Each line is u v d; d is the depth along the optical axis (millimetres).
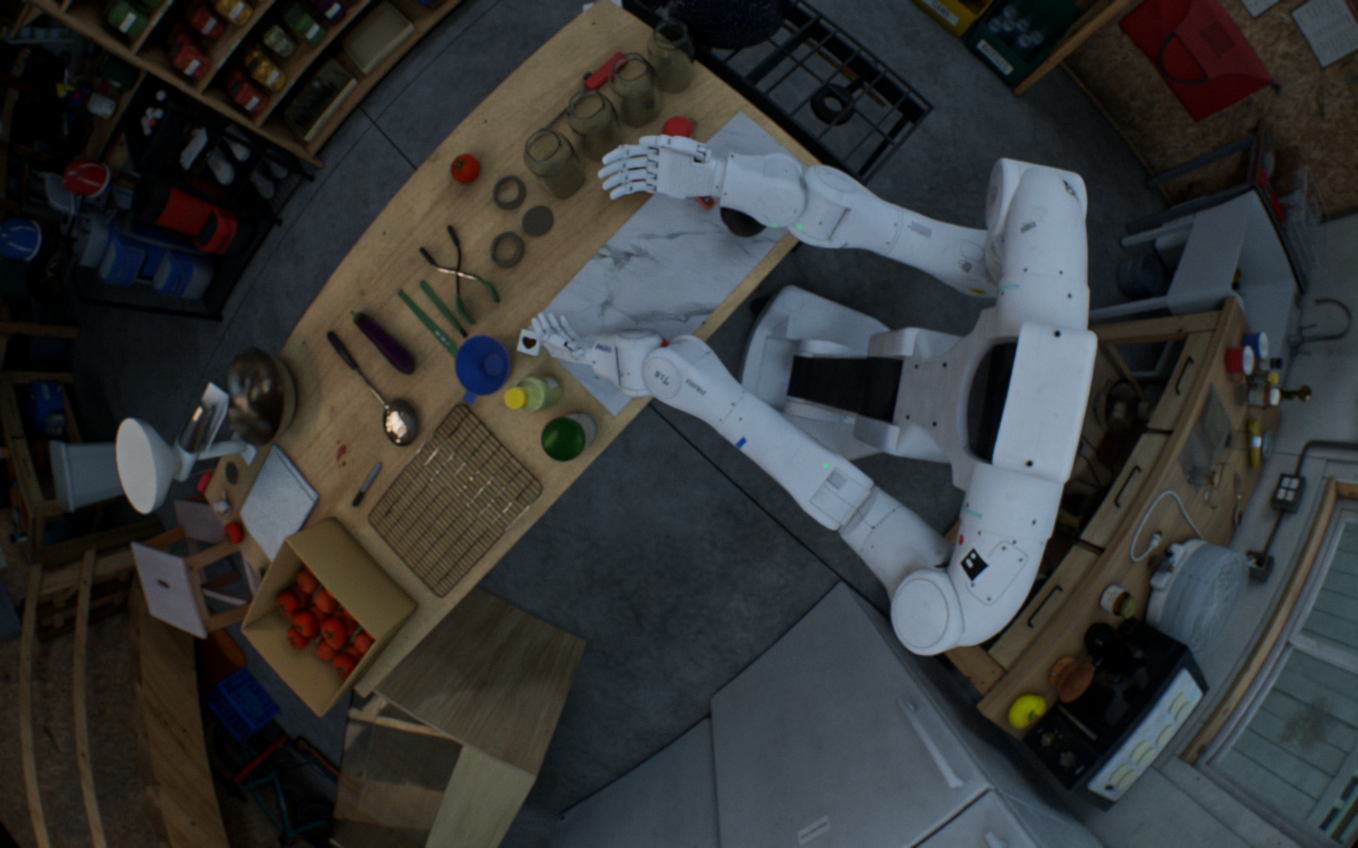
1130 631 825
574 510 1812
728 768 1238
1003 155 1898
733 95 1023
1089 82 1851
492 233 1006
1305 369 868
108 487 1561
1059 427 312
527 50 1934
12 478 945
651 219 1004
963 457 462
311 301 1868
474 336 917
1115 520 1000
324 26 1435
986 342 466
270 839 1207
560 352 864
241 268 1812
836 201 635
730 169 646
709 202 992
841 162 1084
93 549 1189
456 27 1948
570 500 1815
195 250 1612
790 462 671
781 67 1922
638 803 1428
